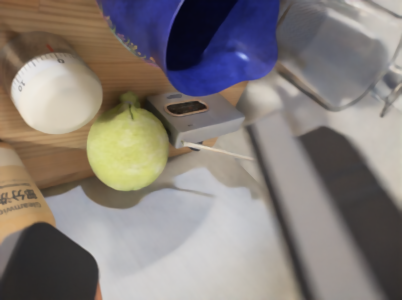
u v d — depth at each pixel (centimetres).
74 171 38.4
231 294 36.6
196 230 41.9
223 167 55.5
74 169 38.2
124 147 30.8
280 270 42.4
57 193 37.6
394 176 41.6
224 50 25.5
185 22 27.9
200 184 49.5
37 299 5.8
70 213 36.3
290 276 42.3
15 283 5.6
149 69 35.3
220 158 57.3
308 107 47.8
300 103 48.5
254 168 56.3
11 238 6.3
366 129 42.9
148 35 19.2
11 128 28.9
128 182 32.4
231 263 40.0
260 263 41.9
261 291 38.6
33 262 6.1
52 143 33.3
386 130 41.3
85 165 39.0
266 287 39.3
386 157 41.8
